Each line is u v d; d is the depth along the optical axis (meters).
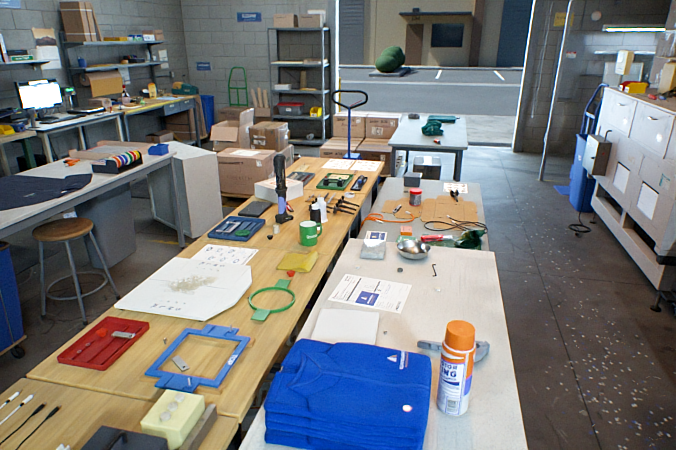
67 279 3.656
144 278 3.670
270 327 1.516
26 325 3.080
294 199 2.690
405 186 3.314
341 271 1.958
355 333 1.517
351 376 1.175
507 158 7.203
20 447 1.078
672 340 2.926
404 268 1.982
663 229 2.982
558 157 7.257
